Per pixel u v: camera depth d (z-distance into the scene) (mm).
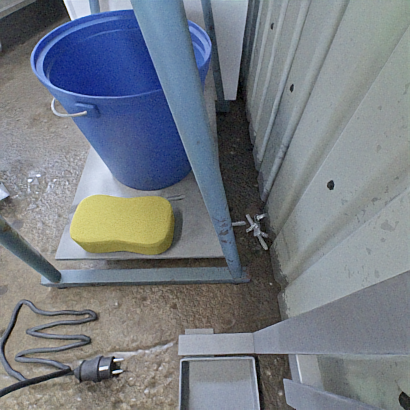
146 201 474
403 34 213
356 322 152
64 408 438
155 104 350
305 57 384
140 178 511
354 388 271
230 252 389
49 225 634
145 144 417
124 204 470
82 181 572
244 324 516
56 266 576
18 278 559
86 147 786
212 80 839
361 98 270
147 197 480
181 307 532
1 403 440
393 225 212
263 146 662
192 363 469
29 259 397
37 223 637
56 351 478
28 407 438
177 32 123
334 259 308
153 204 471
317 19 343
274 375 469
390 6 213
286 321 280
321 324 197
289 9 449
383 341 129
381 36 229
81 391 451
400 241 205
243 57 925
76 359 478
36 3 1388
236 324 515
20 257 381
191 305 534
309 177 401
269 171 597
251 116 799
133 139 401
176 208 537
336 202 302
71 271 528
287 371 473
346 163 280
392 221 213
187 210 534
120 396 448
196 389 448
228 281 537
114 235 434
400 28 216
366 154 246
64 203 671
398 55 204
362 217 271
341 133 309
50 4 1384
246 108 883
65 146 787
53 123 845
